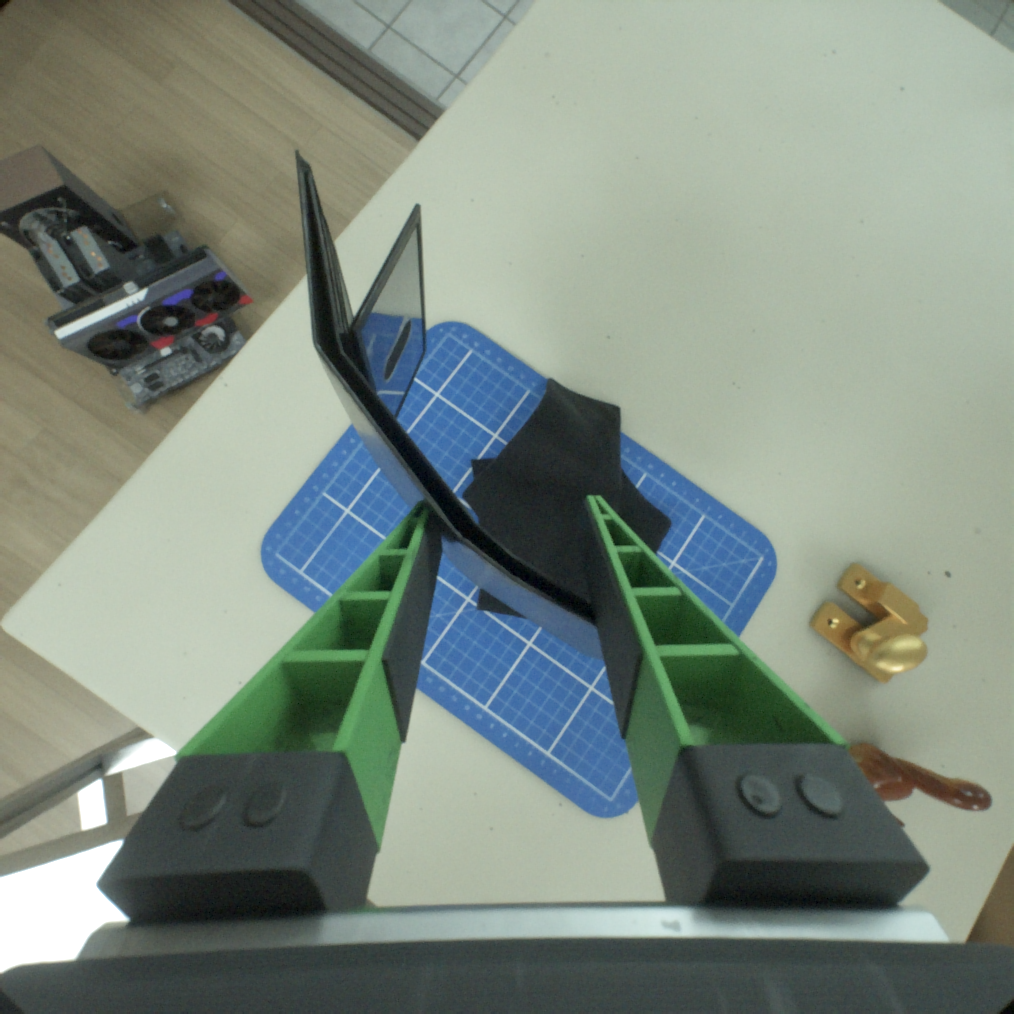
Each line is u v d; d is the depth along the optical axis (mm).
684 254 322
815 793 50
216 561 281
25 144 956
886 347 321
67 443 889
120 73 985
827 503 305
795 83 342
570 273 315
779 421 310
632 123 332
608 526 113
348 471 290
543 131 328
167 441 289
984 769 289
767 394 312
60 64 981
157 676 272
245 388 295
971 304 327
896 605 282
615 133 330
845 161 336
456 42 1036
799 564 299
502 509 278
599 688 281
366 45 1024
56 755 825
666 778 61
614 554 97
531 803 274
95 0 1002
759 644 292
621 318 313
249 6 1010
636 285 317
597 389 306
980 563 305
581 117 330
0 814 568
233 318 935
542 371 306
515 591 119
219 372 920
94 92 977
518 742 275
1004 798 288
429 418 296
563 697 280
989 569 305
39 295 921
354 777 59
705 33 343
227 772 54
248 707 64
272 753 56
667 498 298
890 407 315
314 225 139
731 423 308
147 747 706
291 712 74
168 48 998
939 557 304
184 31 1004
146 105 980
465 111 326
